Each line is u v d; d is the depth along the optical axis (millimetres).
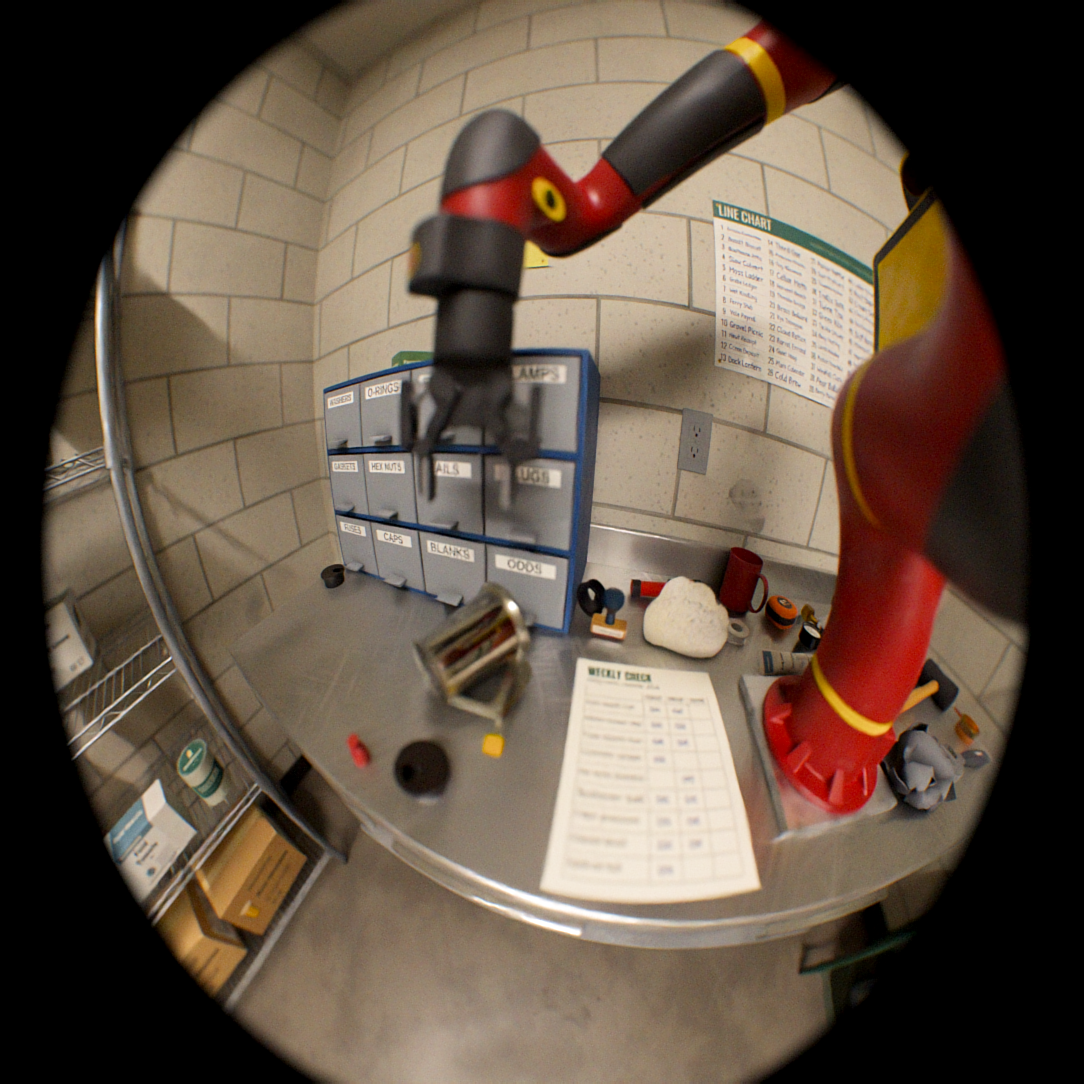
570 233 217
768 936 96
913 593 102
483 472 401
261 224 334
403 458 428
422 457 246
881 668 124
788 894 99
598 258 451
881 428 79
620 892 147
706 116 88
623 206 195
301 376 710
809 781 166
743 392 456
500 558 433
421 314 595
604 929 416
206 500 447
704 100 76
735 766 232
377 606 471
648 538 604
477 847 183
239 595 587
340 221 524
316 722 252
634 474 592
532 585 432
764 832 158
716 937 324
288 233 437
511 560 428
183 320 241
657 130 118
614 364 527
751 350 415
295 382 692
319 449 859
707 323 433
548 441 355
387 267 563
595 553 653
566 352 314
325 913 398
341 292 622
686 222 360
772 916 91
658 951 416
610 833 195
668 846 175
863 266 211
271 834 374
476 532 431
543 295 513
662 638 410
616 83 232
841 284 261
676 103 90
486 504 411
